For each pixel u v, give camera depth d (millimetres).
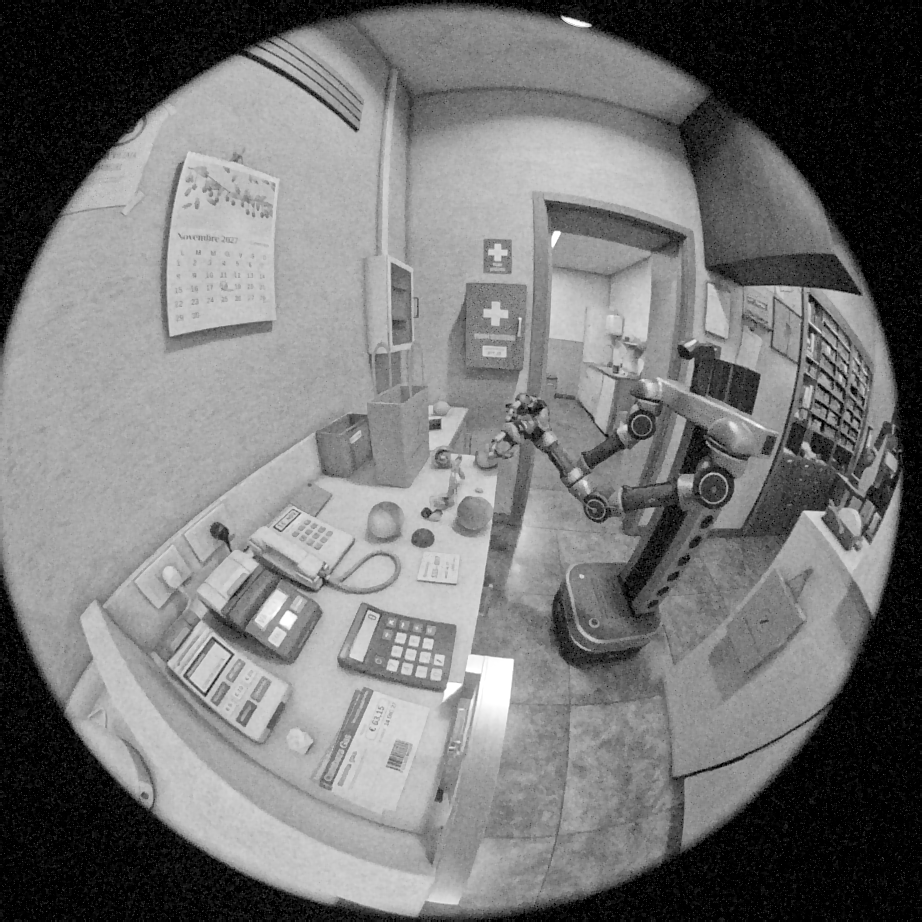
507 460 1680
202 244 266
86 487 157
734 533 1442
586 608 978
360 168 625
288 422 680
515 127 689
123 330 187
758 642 306
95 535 167
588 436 3465
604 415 3493
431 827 125
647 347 1537
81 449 146
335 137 423
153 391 283
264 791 79
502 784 494
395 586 470
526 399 971
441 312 1359
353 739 216
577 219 1087
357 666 304
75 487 134
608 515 727
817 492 900
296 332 642
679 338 1089
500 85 467
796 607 211
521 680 916
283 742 187
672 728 484
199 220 229
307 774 153
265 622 312
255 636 287
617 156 631
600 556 1557
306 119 277
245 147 204
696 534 657
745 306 777
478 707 189
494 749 148
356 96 330
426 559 526
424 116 714
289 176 380
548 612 1235
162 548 304
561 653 1012
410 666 316
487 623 1206
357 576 486
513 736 684
